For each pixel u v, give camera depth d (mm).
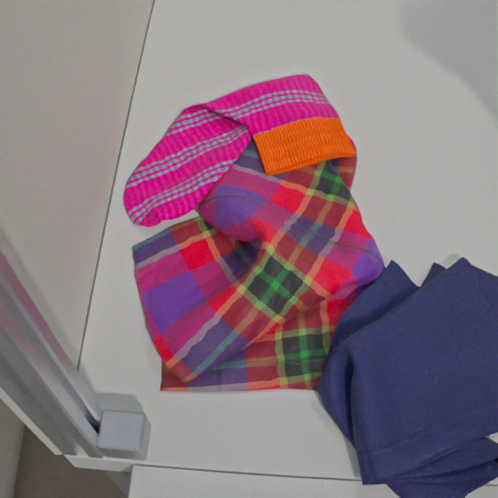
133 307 595
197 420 551
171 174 646
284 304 553
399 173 646
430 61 705
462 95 685
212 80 701
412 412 536
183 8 748
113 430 522
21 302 368
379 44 717
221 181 626
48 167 486
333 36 723
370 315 577
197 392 562
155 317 580
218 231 621
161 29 735
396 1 744
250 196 606
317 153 630
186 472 537
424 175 645
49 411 473
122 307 596
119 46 639
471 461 515
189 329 557
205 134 664
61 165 512
